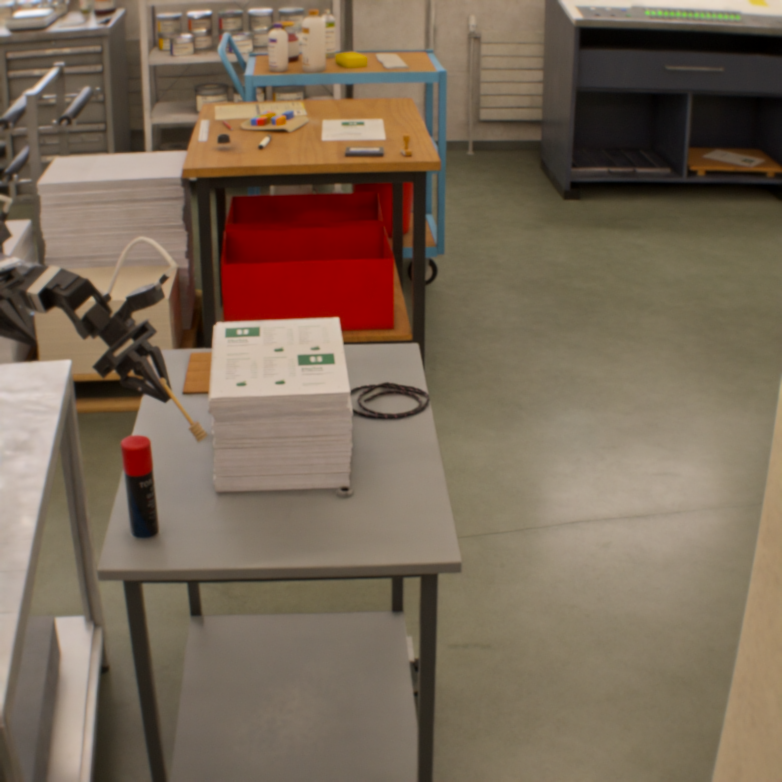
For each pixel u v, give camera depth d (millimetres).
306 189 4909
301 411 1873
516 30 6888
